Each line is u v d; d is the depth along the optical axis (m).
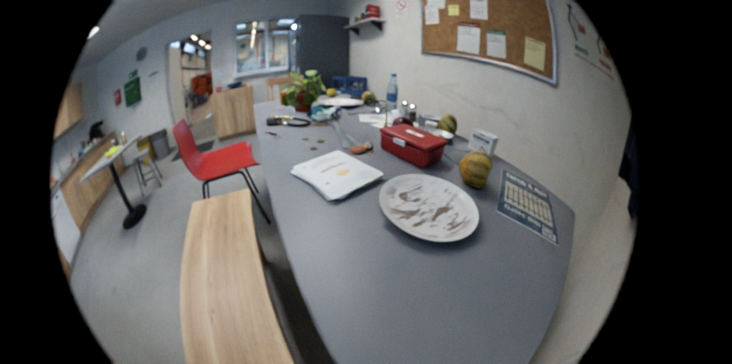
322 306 0.201
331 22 2.042
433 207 0.351
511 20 0.537
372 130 0.741
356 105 1.170
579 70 0.265
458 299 0.195
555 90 0.509
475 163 0.376
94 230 0.717
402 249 0.278
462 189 0.413
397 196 0.376
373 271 0.247
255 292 0.464
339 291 0.220
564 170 0.589
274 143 0.622
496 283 0.202
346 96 1.505
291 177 0.444
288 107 1.137
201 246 0.573
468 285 0.211
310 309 0.197
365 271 0.247
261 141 0.642
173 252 0.959
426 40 1.275
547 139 0.676
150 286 0.660
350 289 0.223
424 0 1.052
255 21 2.256
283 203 0.365
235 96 2.506
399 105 1.908
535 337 0.096
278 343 0.343
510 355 0.096
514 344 0.107
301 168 0.454
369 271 0.247
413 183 0.412
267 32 2.462
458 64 1.127
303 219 0.331
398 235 0.302
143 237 0.977
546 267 0.191
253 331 0.359
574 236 0.508
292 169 0.475
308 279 0.234
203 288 0.433
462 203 0.352
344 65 2.489
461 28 0.926
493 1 0.554
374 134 0.701
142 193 1.428
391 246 0.284
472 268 0.234
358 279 0.236
